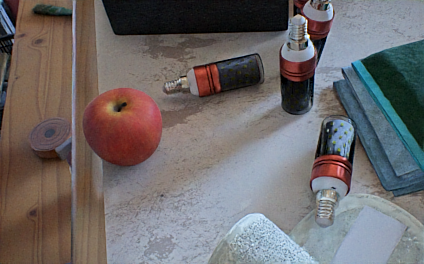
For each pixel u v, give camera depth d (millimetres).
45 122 916
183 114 441
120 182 398
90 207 387
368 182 369
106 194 392
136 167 406
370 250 326
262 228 275
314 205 362
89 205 389
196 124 431
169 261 346
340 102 428
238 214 364
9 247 770
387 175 366
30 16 1210
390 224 337
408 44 430
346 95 426
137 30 523
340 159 350
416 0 511
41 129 905
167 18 505
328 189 339
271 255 261
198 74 432
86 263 355
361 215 345
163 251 351
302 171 384
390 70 411
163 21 509
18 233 785
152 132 373
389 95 400
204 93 438
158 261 347
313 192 369
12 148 914
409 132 373
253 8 483
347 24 499
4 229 794
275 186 377
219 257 265
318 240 336
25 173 868
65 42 1119
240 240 267
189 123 433
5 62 1665
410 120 379
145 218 372
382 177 366
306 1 443
